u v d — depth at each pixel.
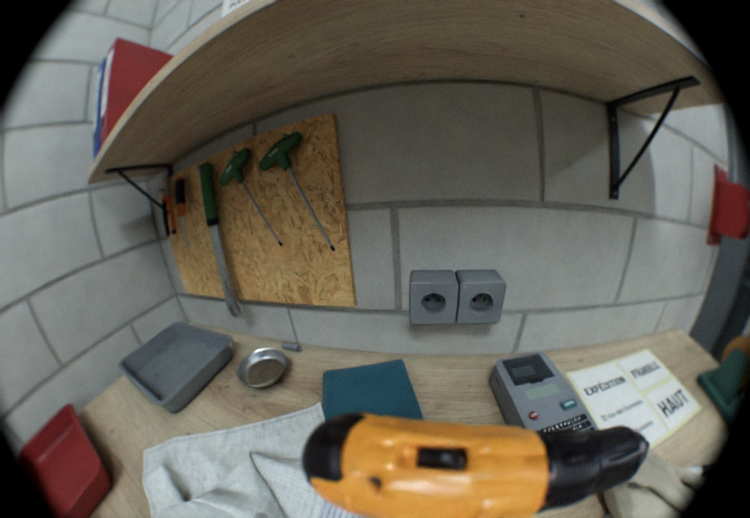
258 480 0.179
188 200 0.414
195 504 0.126
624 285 0.267
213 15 0.233
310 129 0.305
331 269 0.388
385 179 0.327
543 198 0.275
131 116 0.146
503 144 0.263
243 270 0.442
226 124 0.309
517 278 0.331
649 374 0.183
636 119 0.153
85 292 0.279
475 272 0.334
